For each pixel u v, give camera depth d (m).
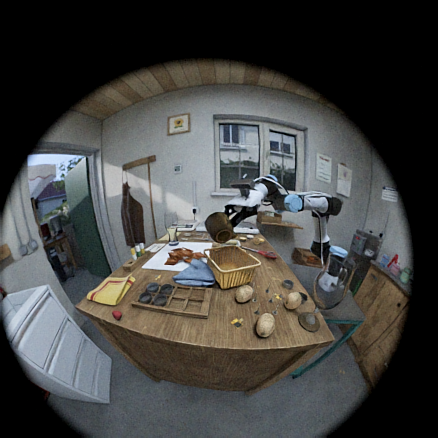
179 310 0.302
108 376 0.648
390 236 0.492
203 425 0.452
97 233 1.496
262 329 0.225
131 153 0.997
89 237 1.572
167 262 0.517
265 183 0.396
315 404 0.408
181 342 0.243
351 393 0.320
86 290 1.625
